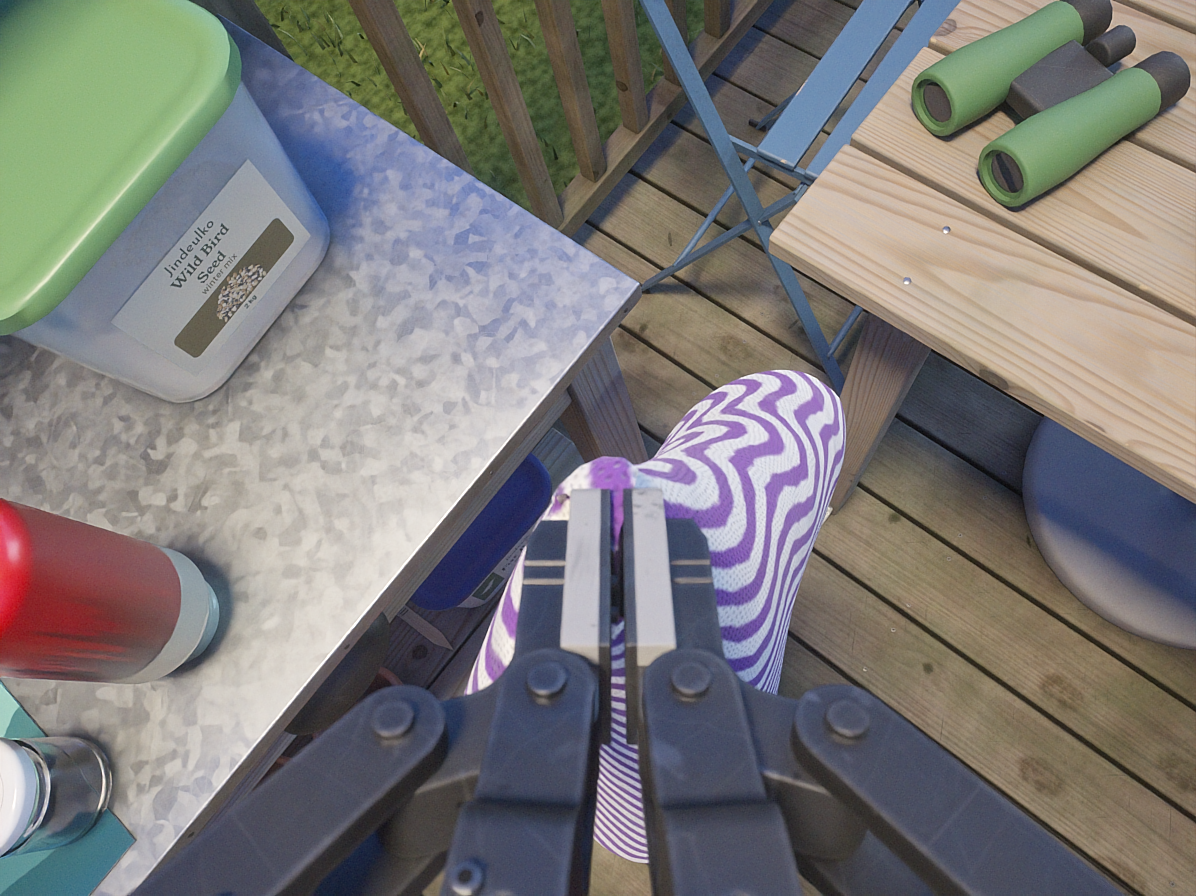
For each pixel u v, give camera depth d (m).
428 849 0.105
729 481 0.206
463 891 0.077
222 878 0.085
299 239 0.491
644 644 0.110
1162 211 0.562
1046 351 0.546
